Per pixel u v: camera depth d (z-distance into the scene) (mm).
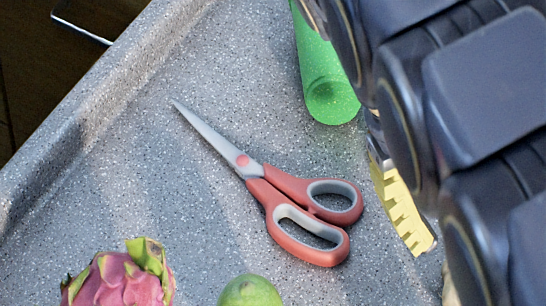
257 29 1006
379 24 357
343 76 885
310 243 835
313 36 906
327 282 809
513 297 284
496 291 289
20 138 1578
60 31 1395
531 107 310
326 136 912
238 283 729
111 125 925
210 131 906
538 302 276
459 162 309
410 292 801
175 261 825
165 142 910
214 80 960
